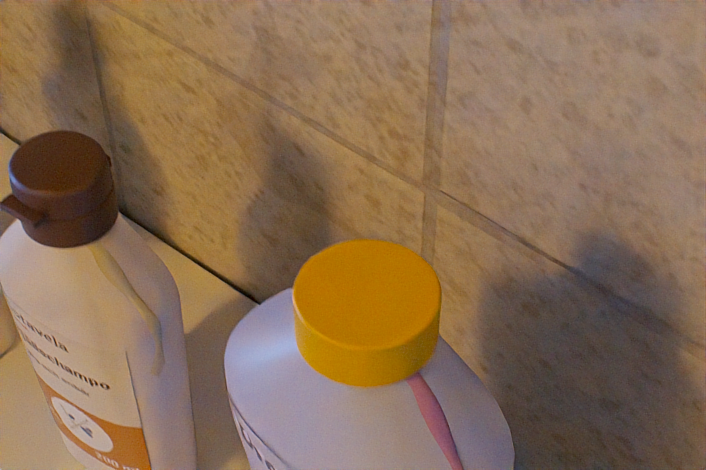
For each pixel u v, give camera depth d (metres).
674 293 0.416
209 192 0.564
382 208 0.489
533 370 0.495
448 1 0.397
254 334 0.381
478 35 0.398
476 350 0.511
